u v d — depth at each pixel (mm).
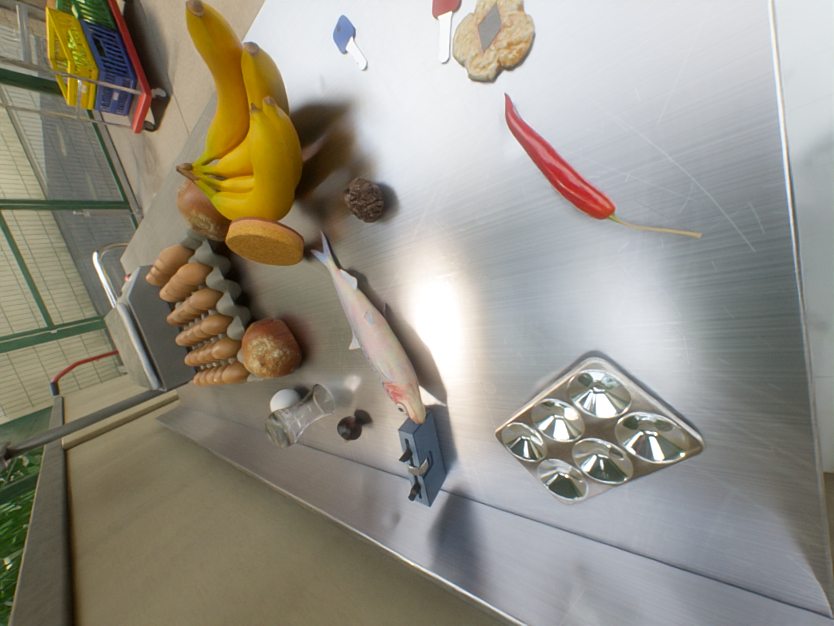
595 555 218
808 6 150
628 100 149
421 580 275
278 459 479
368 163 256
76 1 1869
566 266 187
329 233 312
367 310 271
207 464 623
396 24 207
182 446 759
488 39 172
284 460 471
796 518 156
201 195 364
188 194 363
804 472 149
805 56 154
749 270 141
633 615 181
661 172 149
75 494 663
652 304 166
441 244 236
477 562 237
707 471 173
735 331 150
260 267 420
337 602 278
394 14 206
